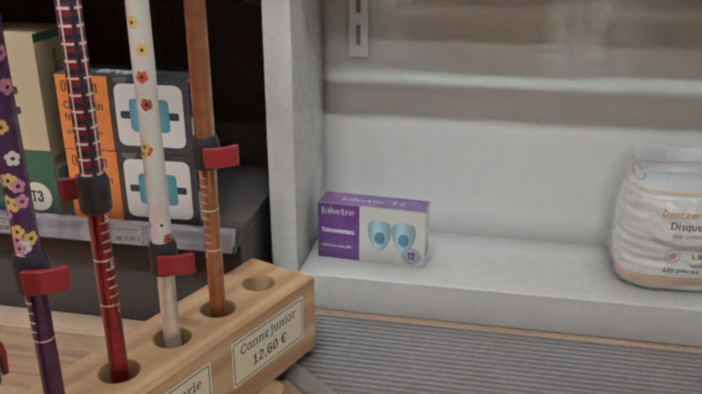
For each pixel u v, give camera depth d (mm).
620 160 1154
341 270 1132
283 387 921
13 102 596
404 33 1147
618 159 1154
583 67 1113
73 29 630
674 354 1018
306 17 1065
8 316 1122
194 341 825
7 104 591
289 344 949
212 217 838
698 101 1098
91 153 672
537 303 1065
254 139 1257
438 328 1081
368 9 1138
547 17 1096
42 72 995
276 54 1003
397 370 984
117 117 988
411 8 1131
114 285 730
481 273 1122
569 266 1143
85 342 1055
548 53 1115
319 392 937
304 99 1088
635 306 1037
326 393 936
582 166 1169
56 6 624
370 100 1198
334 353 1021
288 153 1055
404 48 1156
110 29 1234
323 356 1014
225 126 1259
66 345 1048
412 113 1192
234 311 907
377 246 1143
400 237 1126
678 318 1030
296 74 1033
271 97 1028
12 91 594
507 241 1228
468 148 1195
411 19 1137
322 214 1149
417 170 1227
